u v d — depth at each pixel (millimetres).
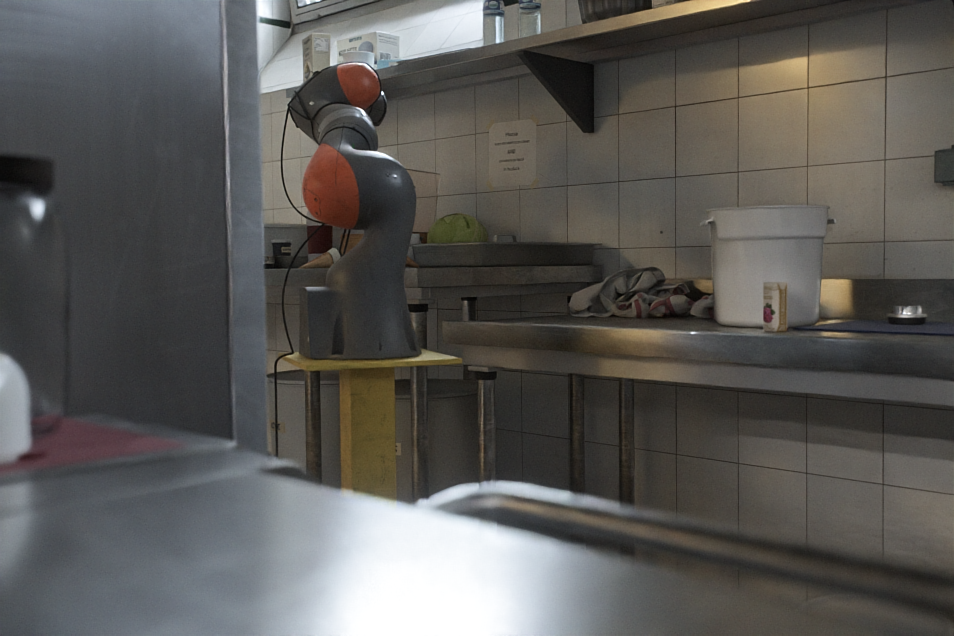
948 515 2464
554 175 3269
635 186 3053
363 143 2324
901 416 2531
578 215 3208
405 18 4052
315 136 2427
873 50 2544
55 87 1050
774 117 2733
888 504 2563
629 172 3066
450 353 3636
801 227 2232
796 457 2729
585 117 3117
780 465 2762
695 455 2946
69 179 1062
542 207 3310
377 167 2178
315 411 2987
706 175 2884
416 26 3930
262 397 1231
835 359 1888
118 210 1100
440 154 3631
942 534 2476
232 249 1197
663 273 2843
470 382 3179
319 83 2490
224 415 1197
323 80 2491
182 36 1148
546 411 3333
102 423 988
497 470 3498
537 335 2391
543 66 2974
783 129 2717
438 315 3672
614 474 3151
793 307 2253
